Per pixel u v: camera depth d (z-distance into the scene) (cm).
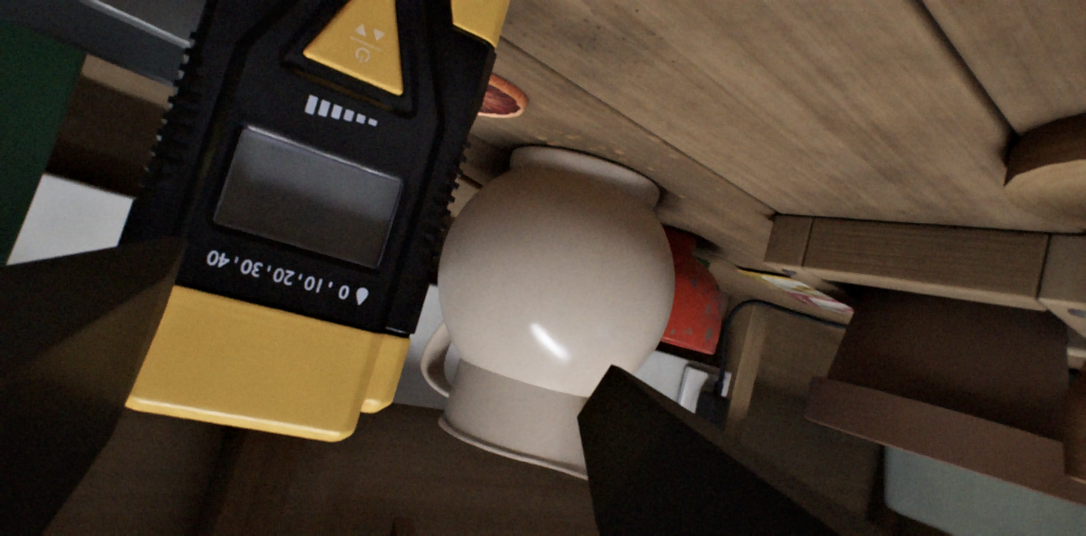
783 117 25.1
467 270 36.1
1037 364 32.9
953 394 32.6
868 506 128.6
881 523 126.6
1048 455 31.3
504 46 25.9
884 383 34.4
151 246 6.5
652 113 28.5
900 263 33.3
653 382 76.7
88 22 23.5
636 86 26.1
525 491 71.7
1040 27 16.1
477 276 35.6
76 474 5.8
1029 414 32.2
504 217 35.8
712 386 82.6
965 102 20.3
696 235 52.4
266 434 49.4
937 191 28.3
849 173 29.1
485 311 35.4
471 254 36.1
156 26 18.3
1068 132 19.5
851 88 21.4
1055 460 31.4
